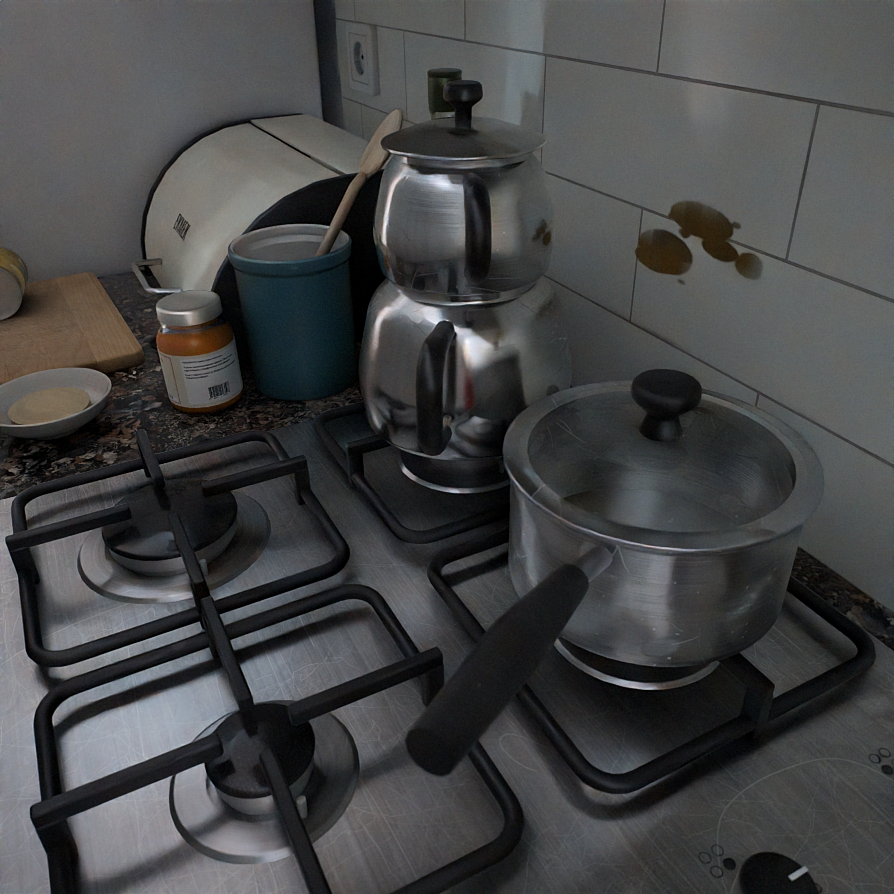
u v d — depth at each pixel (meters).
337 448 0.694
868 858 0.395
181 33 1.061
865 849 0.399
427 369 0.515
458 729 0.278
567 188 0.747
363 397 0.652
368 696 0.486
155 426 0.778
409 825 0.415
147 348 0.929
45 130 1.042
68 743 0.462
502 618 0.330
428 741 0.277
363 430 0.751
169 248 1.000
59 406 0.755
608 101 0.666
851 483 0.548
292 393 0.806
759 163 0.547
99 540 0.614
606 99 0.668
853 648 0.511
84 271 1.141
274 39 1.115
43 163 1.058
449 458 0.618
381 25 1.001
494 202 0.542
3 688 0.498
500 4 0.766
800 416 0.572
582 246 0.749
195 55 1.080
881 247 0.484
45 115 1.034
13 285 0.951
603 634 0.442
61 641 0.530
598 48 0.661
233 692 0.445
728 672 0.496
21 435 0.726
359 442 0.653
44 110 1.031
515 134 0.554
